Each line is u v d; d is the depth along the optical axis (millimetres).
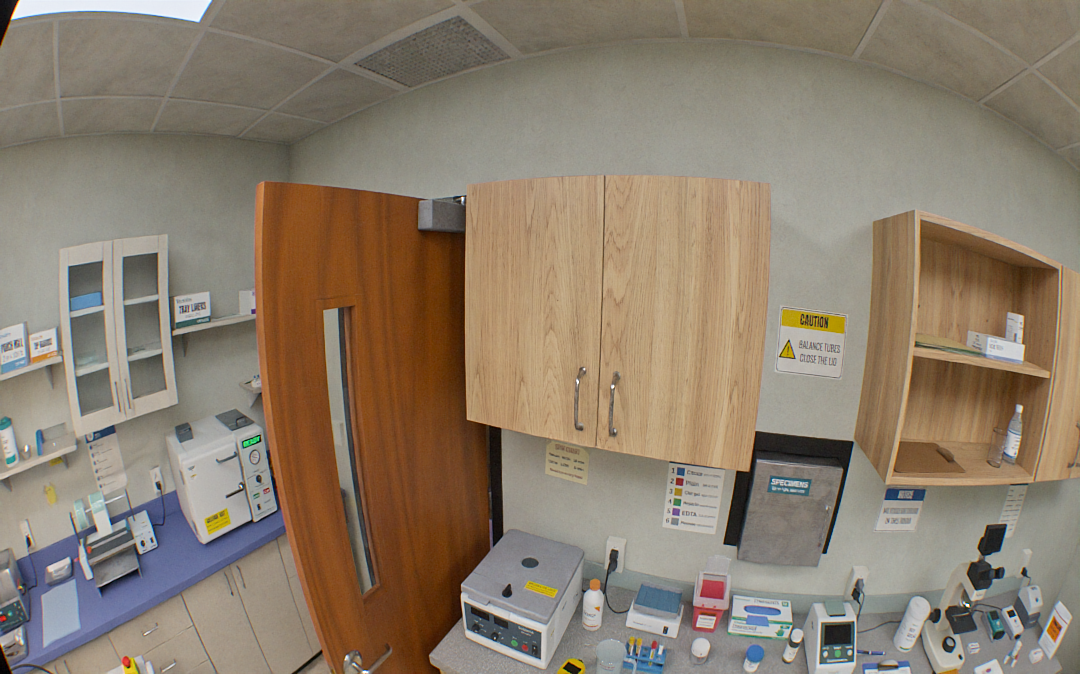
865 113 889
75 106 433
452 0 920
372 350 988
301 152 1924
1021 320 572
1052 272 411
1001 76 417
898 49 684
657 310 960
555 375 1090
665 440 992
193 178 1374
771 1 765
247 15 692
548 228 1043
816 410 1097
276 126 1630
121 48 430
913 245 671
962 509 836
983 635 580
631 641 1053
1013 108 477
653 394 990
